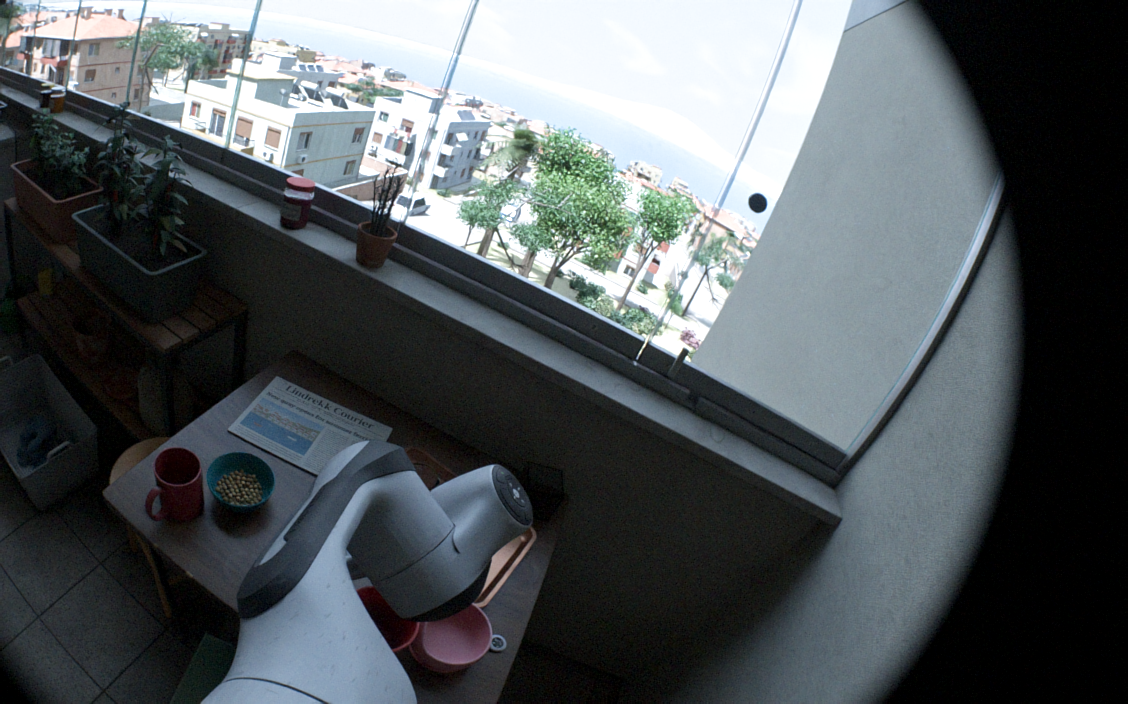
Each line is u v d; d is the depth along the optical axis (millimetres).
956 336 620
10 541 985
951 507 475
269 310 1267
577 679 1311
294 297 1214
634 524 1082
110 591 1057
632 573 1142
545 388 1038
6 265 1642
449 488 491
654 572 1114
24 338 1591
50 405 1441
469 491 467
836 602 659
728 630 980
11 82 1613
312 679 187
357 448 431
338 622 233
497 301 1055
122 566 1143
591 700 1247
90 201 1223
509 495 459
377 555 393
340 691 186
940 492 521
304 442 931
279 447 898
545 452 1099
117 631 969
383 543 392
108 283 1108
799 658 657
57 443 1307
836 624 619
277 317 1264
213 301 1241
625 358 999
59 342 1428
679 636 1172
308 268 1162
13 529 1022
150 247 1131
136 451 1051
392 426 1057
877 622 513
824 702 504
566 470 1096
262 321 1294
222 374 1462
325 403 1041
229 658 755
